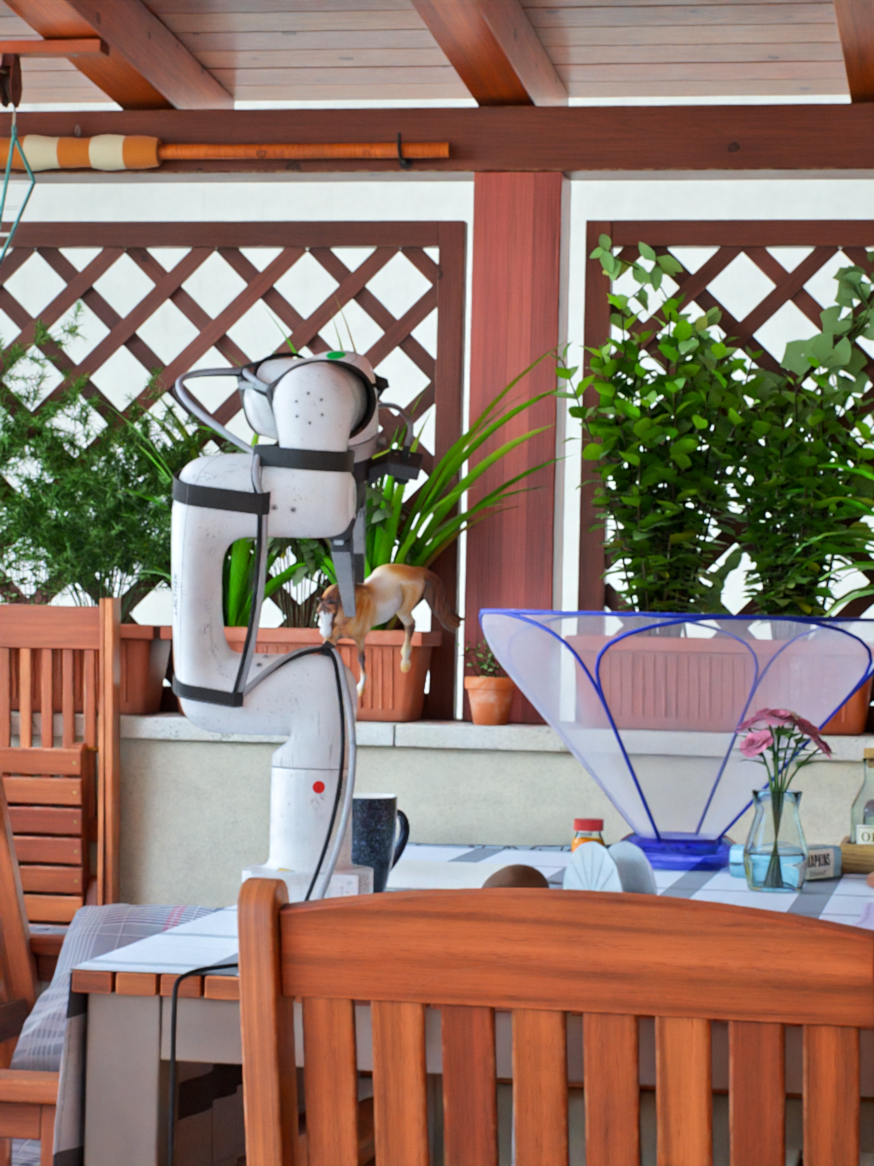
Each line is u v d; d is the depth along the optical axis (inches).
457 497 188.19
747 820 181.37
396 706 187.27
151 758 188.46
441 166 193.17
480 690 185.96
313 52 200.65
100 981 103.87
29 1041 152.36
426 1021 102.84
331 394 109.57
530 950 88.38
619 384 185.52
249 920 89.68
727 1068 100.87
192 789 187.93
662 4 186.45
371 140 194.07
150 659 190.78
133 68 188.81
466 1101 90.08
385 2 188.27
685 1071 88.21
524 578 191.74
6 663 188.49
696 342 190.28
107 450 193.60
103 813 186.53
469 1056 89.77
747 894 137.92
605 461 192.54
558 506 193.15
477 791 184.52
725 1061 100.89
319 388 109.52
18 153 196.04
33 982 163.06
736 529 191.28
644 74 202.86
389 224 195.45
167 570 194.17
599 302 192.77
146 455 192.76
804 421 188.04
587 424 186.08
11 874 163.25
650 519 183.58
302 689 111.59
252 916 89.65
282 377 113.07
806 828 180.69
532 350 191.87
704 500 183.11
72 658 187.68
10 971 163.16
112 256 199.36
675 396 184.57
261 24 194.37
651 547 186.20
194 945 111.76
